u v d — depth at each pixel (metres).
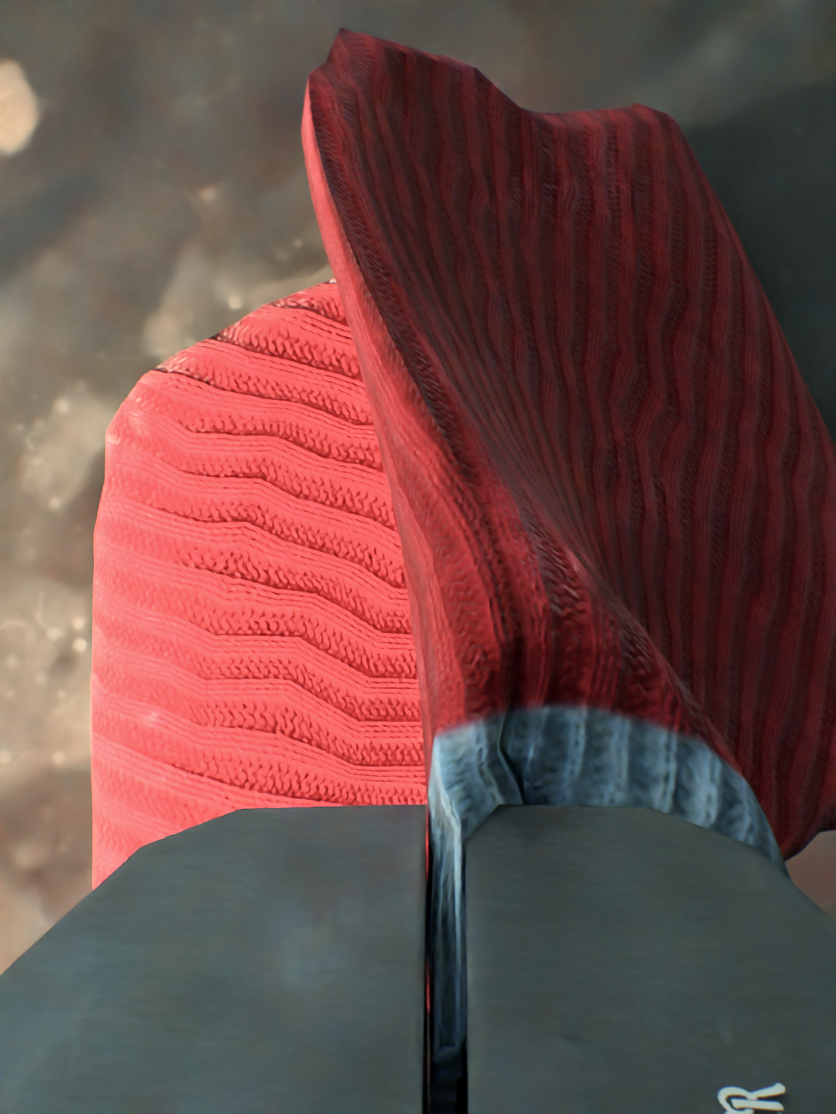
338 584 0.297
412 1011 0.155
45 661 0.312
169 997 0.157
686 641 0.255
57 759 0.311
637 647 0.187
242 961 0.161
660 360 0.269
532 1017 0.155
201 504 0.295
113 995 0.157
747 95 0.314
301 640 0.295
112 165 0.314
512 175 0.260
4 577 0.312
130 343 0.313
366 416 0.299
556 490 0.228
